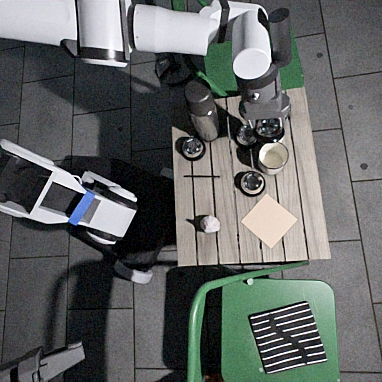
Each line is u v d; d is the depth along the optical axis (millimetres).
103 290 1471
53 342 1465
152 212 1306
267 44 443
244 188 811
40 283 1542
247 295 919
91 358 1416
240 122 884
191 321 620
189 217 855
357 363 1212
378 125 1385
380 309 1234
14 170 678
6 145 680
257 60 443
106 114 1672
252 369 875
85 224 814
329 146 1407
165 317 1390
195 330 620
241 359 886
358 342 1226
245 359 884
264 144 774
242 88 546
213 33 496
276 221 806
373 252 1282
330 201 1357
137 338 1395
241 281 931
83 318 1462
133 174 1383
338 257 1304
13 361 421
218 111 904
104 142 1638
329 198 1360
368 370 1200
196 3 1709
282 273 1335
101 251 1514
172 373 1335
